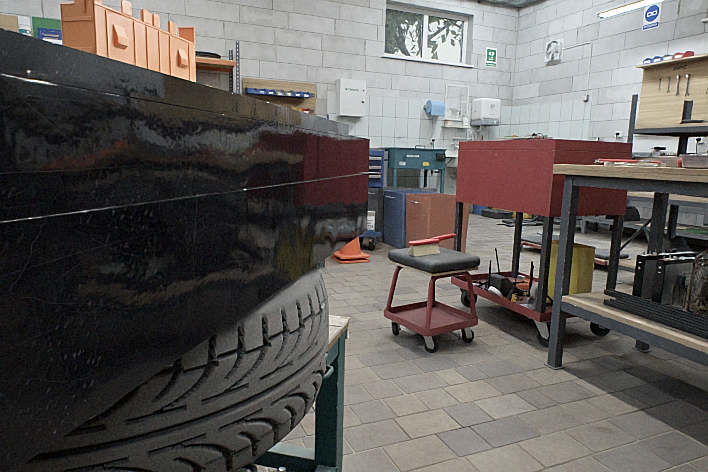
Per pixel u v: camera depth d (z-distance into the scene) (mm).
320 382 634
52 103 238
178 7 5469
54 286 246
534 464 1320
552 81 6728
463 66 7043
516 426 1505
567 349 2133
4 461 224
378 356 2004
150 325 323
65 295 253
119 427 411
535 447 1398
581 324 2469
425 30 6866
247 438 497
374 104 6590
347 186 818
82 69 299
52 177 240
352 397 1657
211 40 5659
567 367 1947
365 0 6310
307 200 621
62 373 254
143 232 310
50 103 237
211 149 385
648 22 5412
